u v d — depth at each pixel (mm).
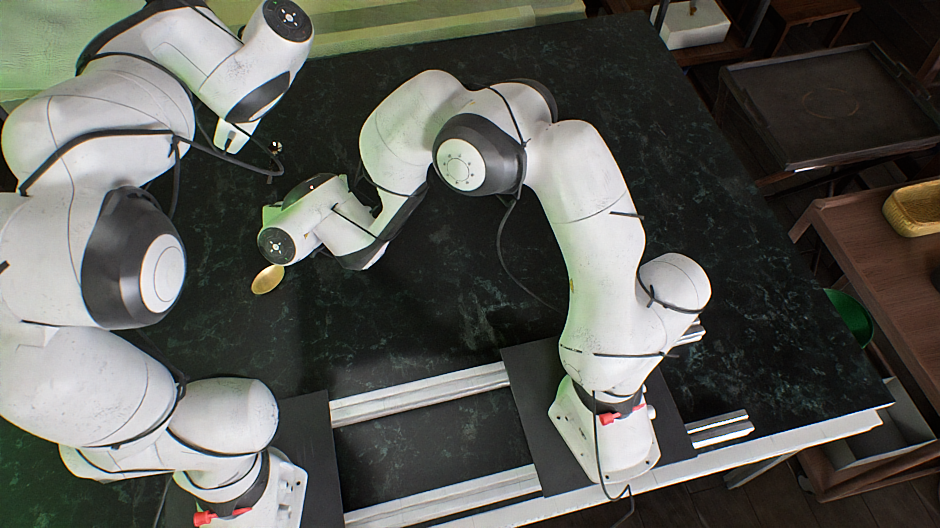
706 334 1276
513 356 1193
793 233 1642
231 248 1376
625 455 1034
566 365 821
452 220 1426
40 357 501
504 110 745
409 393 1164
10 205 487
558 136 732
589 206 741
